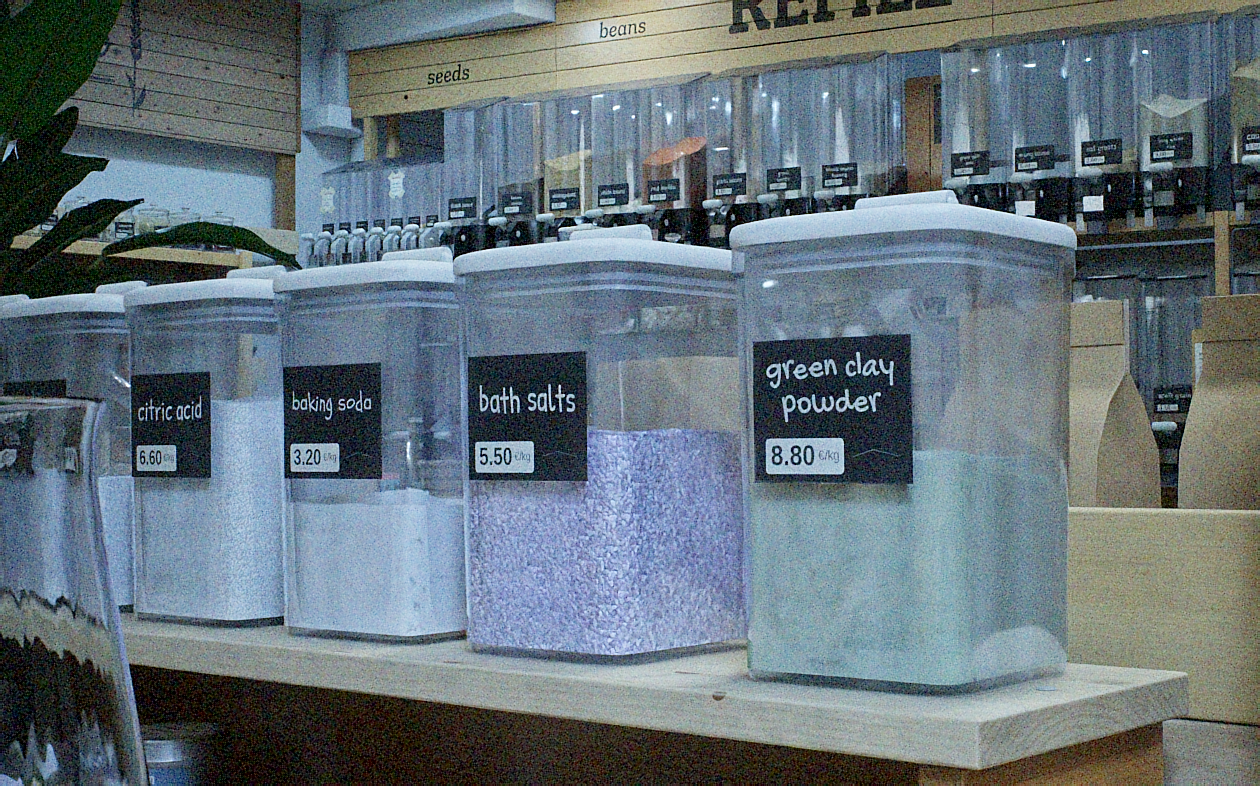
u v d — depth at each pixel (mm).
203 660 932
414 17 7348
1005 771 669
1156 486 927
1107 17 6047
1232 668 785
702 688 724
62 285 2857
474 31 7292
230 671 917
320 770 1095
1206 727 793
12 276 3054
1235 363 885
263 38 7318
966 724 640
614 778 942
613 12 6990
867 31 6473
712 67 6774
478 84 7294
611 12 6995
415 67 7455
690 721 722
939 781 653
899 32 6410
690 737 909
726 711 710
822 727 680
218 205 7277
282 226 7383
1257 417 857
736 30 6728
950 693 703
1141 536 814
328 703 1092
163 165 7090
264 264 7439
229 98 7188
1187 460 873
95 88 6741
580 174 6682
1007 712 654
